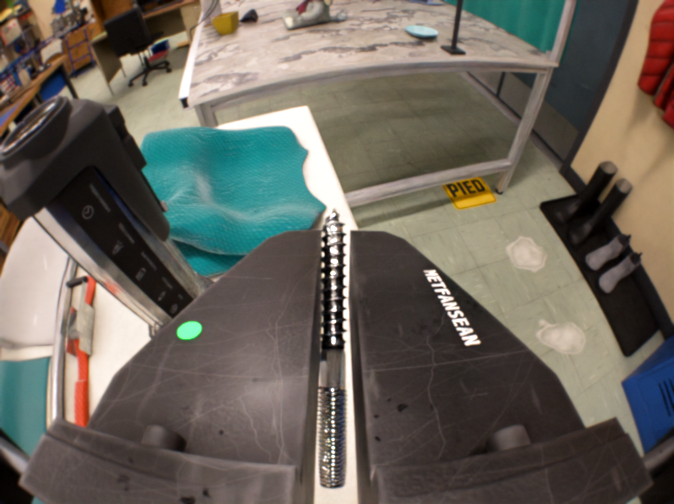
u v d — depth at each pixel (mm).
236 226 415
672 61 560
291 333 55
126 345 378
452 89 2157
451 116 1925
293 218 444
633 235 1165
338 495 280
